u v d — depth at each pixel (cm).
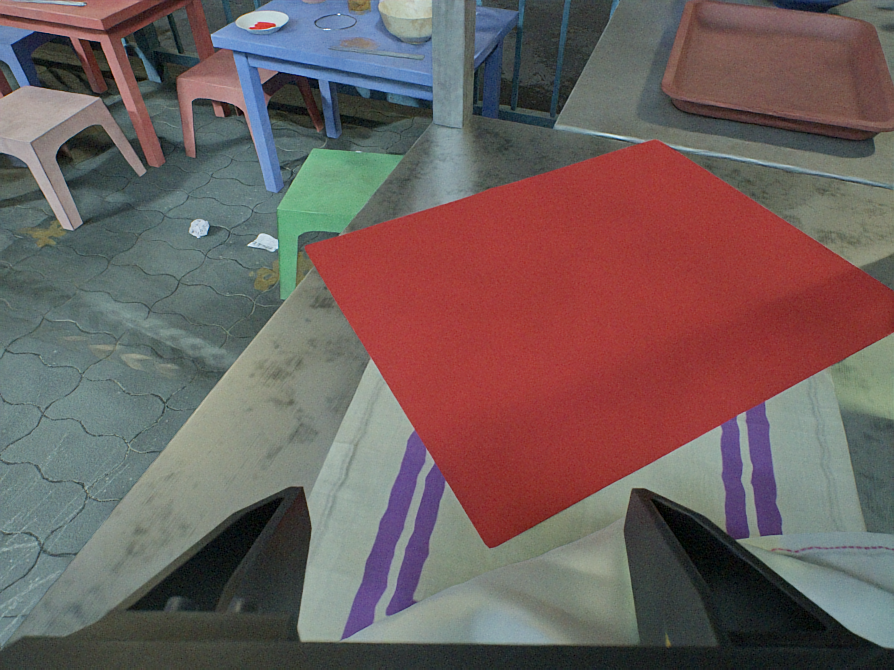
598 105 62.6
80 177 189.2
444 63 43.5
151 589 10.8
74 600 22.2
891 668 6.2
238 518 12.1
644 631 12.3
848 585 21.3
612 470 25.8
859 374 29.7
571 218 38.6
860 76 66.0
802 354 30.4
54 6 163.7
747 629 11.5
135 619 7.2
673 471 25.8
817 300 33.3
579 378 29.3
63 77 239.8
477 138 45.7
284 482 25.6
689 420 27.6
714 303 33.1
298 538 13.1
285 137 206.6
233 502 24.9
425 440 26.8
